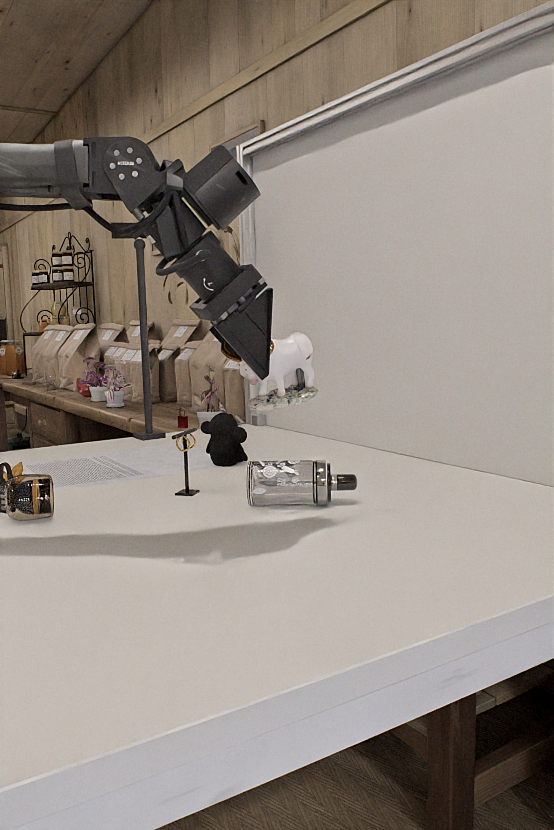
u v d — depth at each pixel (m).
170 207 0.741
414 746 1.548
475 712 1.459
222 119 3.493
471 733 1.459
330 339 1.541
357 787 1.706
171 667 0.547
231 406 2.617
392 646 0.571
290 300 1.662
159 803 0.472
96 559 0.805
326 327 1.549
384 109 1.325
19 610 0.664
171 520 0.958
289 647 0.575
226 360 2.704
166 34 3.938
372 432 1.447
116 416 2.934
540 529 0.870
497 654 0.647
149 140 4.223
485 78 1.117
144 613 0.651
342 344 1.506
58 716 0.481
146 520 0.961
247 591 0.698
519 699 2.077
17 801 0.410
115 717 0.478
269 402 0.834
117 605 0.671
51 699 0.503
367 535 0.867
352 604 0.658
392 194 1.329
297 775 1.759
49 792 0.420
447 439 1.267
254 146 1.678
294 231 1.620
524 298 1.095
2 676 0.538
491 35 1.066
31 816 0.415
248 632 0.605
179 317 4.139
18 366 5.842
